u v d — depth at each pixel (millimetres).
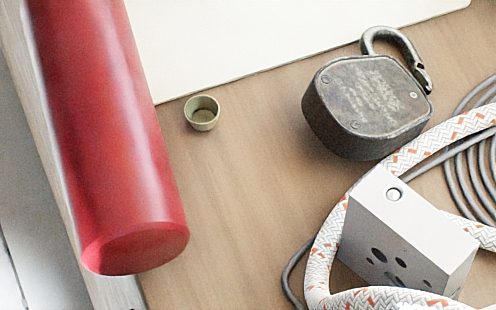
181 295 718
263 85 775
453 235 654
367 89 740
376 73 749
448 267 646
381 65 754
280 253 729
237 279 722
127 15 753
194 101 760
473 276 725
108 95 707
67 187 702
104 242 678
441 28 794
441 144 748
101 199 683
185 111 754
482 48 788
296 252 726
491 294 721
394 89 746
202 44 783
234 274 723
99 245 679
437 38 791
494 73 781
